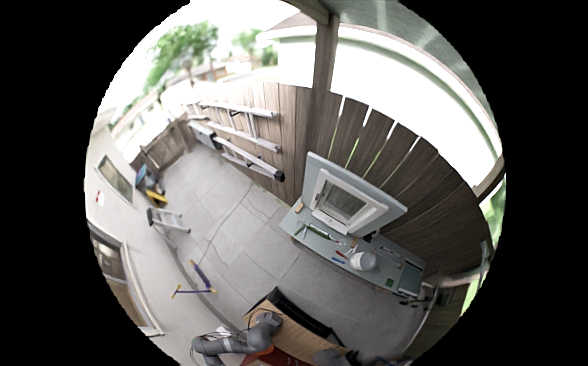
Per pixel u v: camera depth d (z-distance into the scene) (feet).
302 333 2.027
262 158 4.859
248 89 2.609
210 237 5.710
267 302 2.647
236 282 4.564
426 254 2.465
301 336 1.954
